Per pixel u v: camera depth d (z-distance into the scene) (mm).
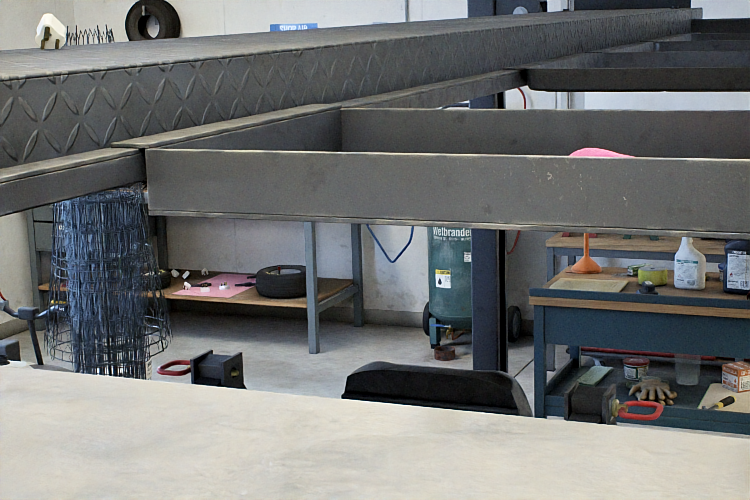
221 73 1416
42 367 4912
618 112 1468
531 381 6371
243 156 1166
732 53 2740
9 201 1040
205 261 7956
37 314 4857
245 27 7565
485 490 235
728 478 238
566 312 4366
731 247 4303
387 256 7068
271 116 1451
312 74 1625
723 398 4462
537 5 4372
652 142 1459
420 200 1109
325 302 7076
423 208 1109
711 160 1011
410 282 7457
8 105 1089
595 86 2267
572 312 4358
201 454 259
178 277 7729
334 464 251
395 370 2369
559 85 2290
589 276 4667
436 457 253
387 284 7515
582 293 4316
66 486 243
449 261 6818
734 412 4211
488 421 274
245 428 274
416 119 1561
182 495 237
